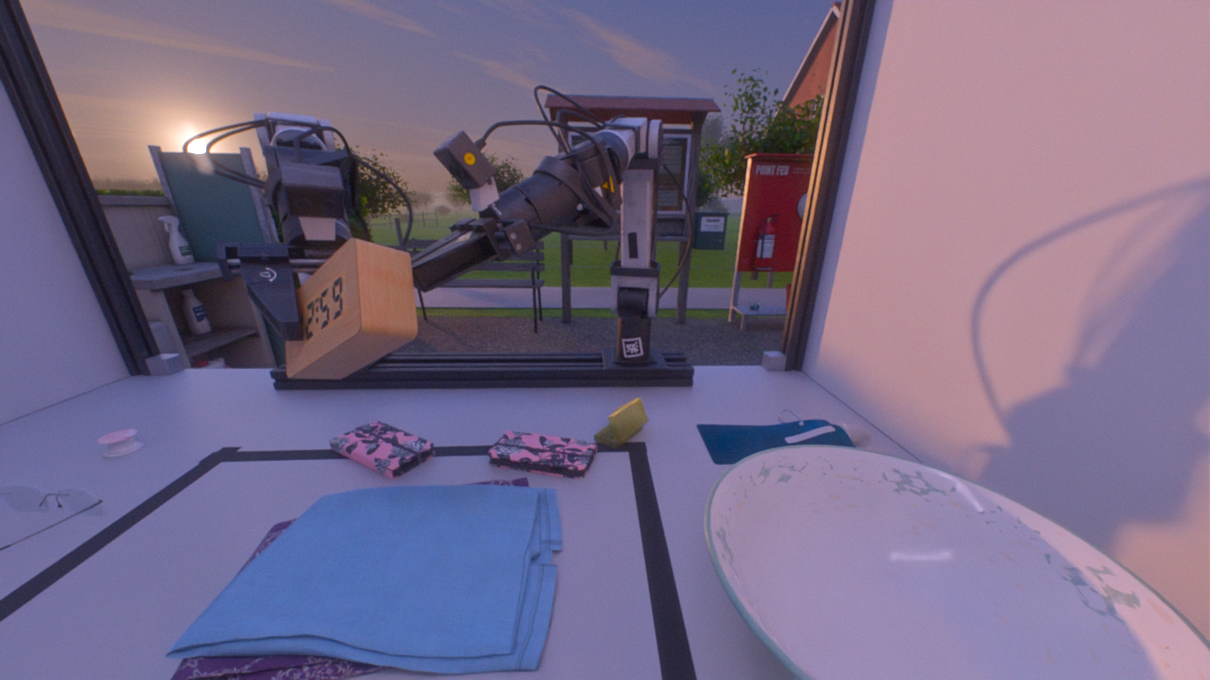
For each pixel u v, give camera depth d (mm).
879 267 698
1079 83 416
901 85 648
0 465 574
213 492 527
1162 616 267
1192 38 339
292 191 337
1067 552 324
